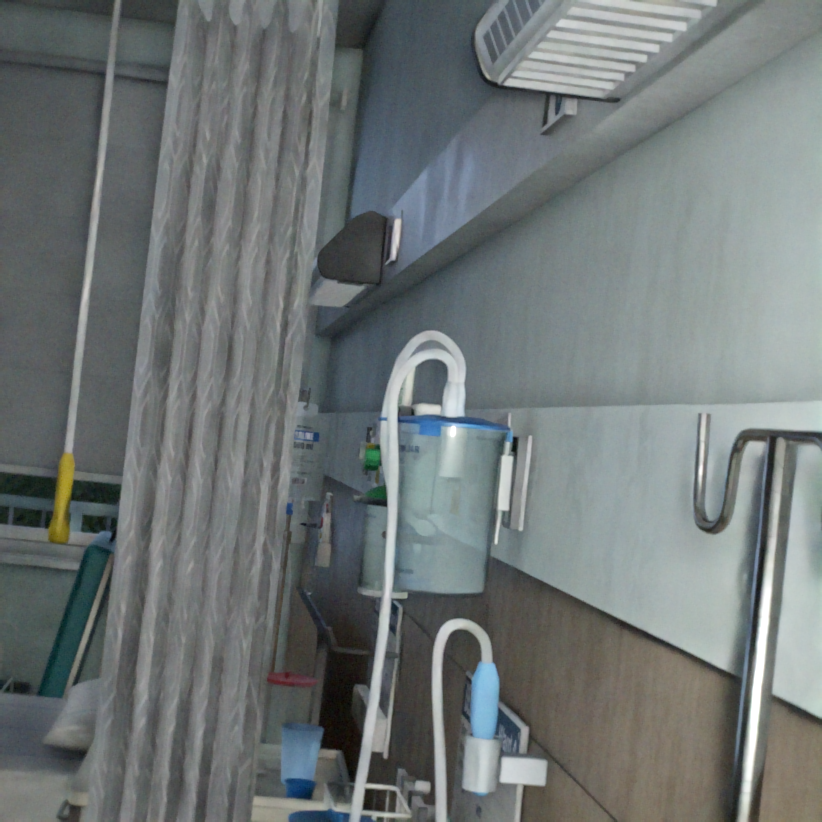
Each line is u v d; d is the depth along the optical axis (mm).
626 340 1607
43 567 5553
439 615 2483
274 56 2485
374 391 4003
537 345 2047
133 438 2494
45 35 5561
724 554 1055
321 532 4579
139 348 2536
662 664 1310
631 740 1374
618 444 1355
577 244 1879
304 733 2992
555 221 2020
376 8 5113
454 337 2764
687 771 1217
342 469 3966
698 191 1416
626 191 1674
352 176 5536
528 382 2078
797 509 936
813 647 889
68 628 4727
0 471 5485
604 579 1352
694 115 1454
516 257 2262
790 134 1196
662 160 1546
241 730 2706
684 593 1131
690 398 1372
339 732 3771
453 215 2503
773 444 676
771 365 1182
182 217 2685
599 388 1696
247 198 2710
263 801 2815
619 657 1440
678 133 1501
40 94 5518
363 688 3213
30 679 5547
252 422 2702
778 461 675
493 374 2342
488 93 2685
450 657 2345
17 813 3380
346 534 4138
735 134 1328
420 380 3149
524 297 2170
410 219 3087
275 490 2694
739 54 1246
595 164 1779
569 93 1449
